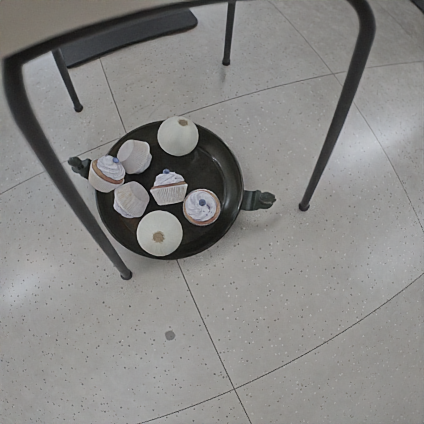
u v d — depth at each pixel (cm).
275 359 51.6
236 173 56.7
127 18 16.6
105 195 55.7
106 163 48.7
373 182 61.1
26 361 49.0
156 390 49.4
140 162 53.3
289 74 67.2
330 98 66.1
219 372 50.7
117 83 64.6
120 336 51.6
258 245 56.7
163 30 67.6
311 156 61.7
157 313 52.9
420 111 67.9
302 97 65.6
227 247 56.4
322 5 77.0
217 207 53.8
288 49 69.6
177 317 52.9
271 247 56.7
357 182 60.8
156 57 66.9
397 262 56.8
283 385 50.3
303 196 54.6
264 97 64.9
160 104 63.4
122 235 53.8
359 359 51.7
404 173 62.2
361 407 49.0
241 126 62.7
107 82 64.6
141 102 63.4
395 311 54.2
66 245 55.2
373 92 67.9
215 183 58.8
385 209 59.7
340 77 68.2
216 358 51.3
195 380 50.2
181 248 54.4
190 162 59.7
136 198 50.6
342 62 69.8
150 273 54.6
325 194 59.8
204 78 65.6
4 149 59.7
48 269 53.8
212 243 52.1
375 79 69.3
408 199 60.6
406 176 62.1
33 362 49.1
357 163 62.0
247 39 69.7
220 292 54.3
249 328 52.9
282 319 53.5
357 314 54.0
